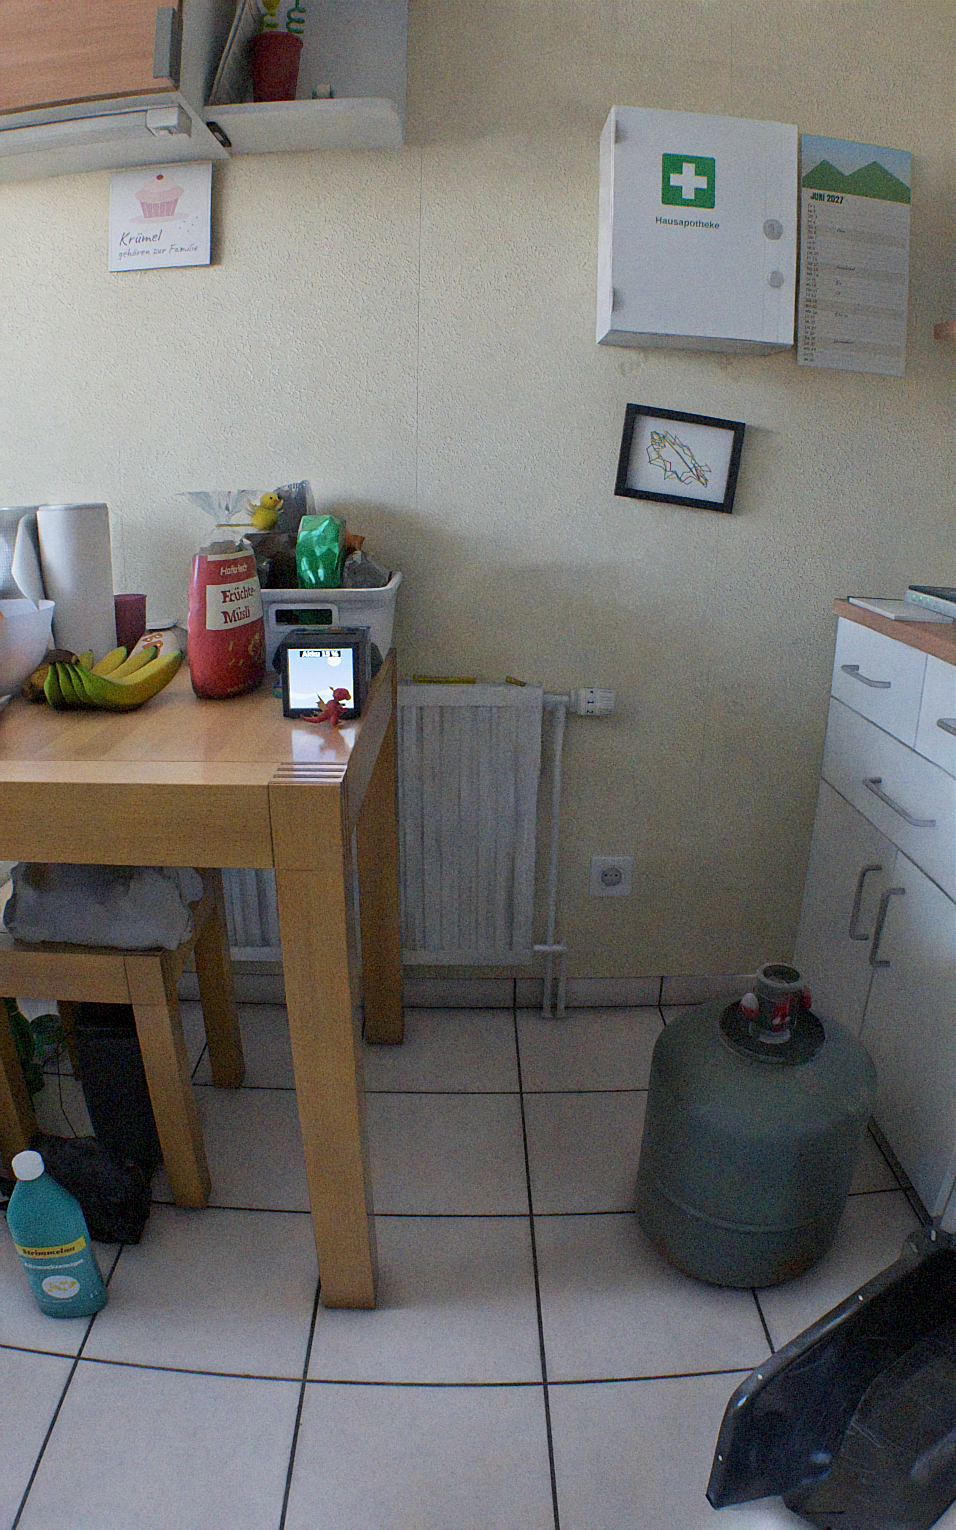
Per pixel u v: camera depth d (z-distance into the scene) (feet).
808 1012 3.862
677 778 5.538
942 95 4.270
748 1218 3.489
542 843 5.640
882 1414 2.924
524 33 4.160
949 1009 3.782
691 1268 3.691
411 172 4.402
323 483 4.926
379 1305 3.608
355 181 4.405
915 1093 4.038
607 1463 2.871
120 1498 2.582
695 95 4.292
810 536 5.101
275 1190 4.266
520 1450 2.931
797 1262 3.604
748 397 4.845
